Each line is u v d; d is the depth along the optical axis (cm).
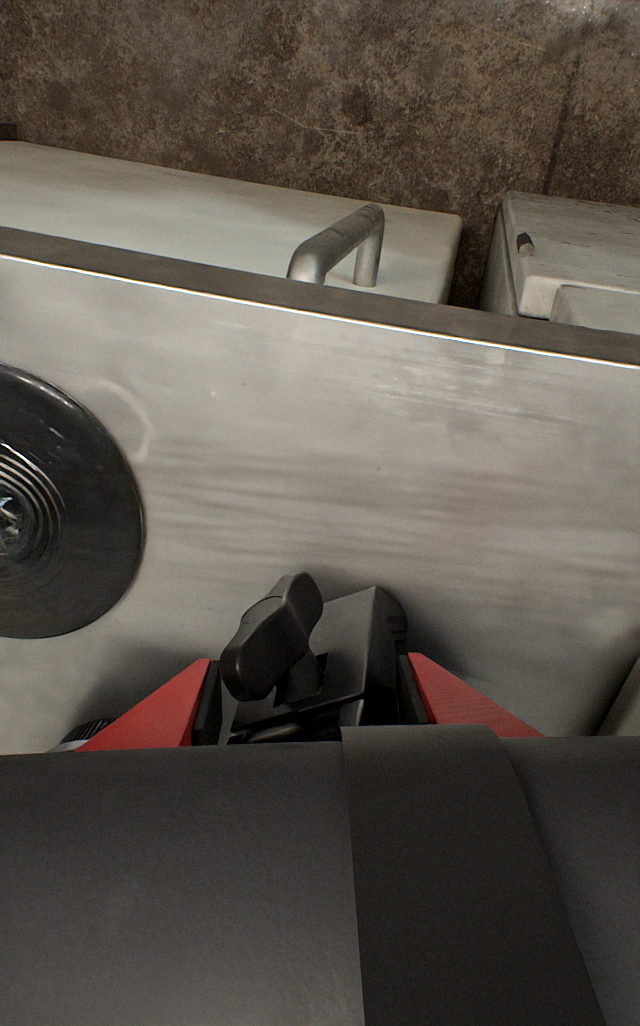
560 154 97.5
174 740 13.7
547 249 46.2
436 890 5.4
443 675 16.6
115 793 6.4
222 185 91.3
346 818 6.1
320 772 6.6
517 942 5.1
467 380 18.6
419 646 21.5
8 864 5.9
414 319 19.2
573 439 18.7
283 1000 5.4
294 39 97.9
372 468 19.8
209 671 17.4
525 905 5.3
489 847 5.7
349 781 6.3
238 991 5.4
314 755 6.9
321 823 6.1
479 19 93.9
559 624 20.5
